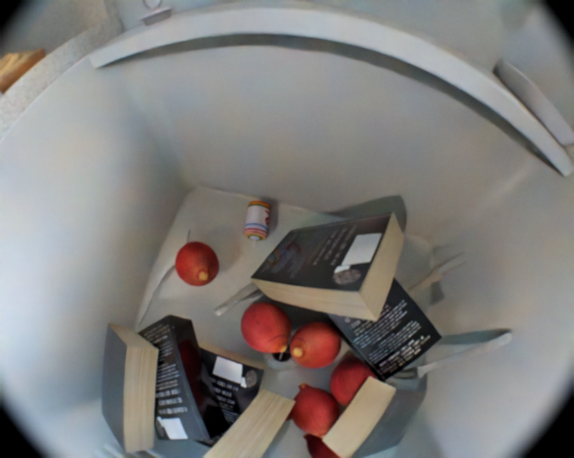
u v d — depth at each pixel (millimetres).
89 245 178
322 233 253
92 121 147
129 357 152
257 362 244
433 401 169
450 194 239
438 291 286
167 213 347
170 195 347
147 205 288
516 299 118
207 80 192
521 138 112
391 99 164
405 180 251
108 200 205
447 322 233
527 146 112
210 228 360
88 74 114
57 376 88
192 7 133
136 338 197
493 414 66
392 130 195
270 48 150
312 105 200
